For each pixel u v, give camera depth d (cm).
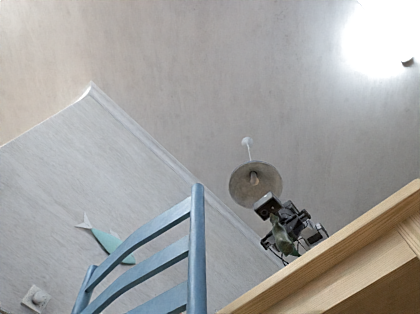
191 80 246.6
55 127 187.6
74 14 229.6
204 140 265.6
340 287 59.8
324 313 58.7
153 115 257.9
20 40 237.0
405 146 265.2
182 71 244.1
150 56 240.2
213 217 268.9
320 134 262.2
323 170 274.8
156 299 54.6
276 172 198.3
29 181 147.2
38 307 112.5
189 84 247.8
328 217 293.1
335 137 263.0
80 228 152.2
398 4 224.0
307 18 228.5
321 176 277.0
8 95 253.3
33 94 252.7
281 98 251.0
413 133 260.7
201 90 249.4
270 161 272.2
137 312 54.9
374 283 55.8
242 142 263.9
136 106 255.2
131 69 244.1
